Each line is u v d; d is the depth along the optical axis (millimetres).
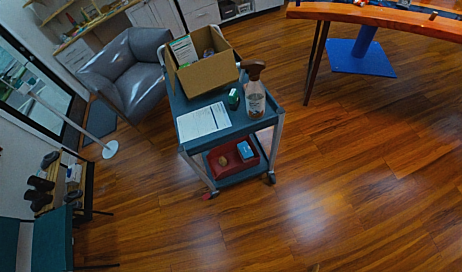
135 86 1231
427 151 852
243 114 618
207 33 730
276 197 1077
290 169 1125
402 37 1301
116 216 1354
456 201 672
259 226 1033
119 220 1330
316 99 1290
